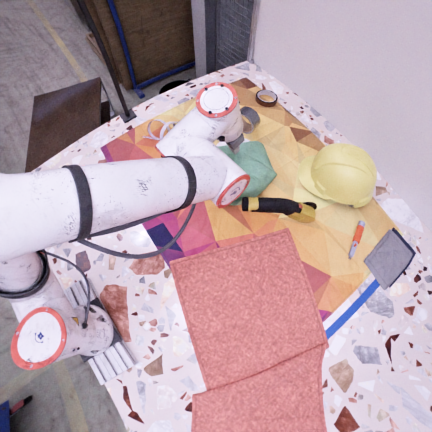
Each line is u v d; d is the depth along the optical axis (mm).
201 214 767
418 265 706
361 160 652
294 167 838
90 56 2526
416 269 701
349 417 545
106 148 866
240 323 644
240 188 440
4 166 1881
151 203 279
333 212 776
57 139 1434
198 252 723
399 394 566
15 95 2251
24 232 160
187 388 575
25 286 394
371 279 691
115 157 848
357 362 596
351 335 627
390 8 540
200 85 1001
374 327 633
